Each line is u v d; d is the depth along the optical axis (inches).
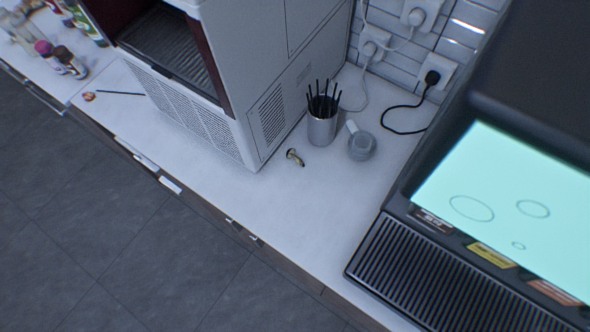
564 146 7.97
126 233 72.38
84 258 70.47
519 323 28.46
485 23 29.39
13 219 74.97
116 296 66.91
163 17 31.17
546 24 9.34
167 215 73.69
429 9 30.05
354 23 38.56
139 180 77.63
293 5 25.07
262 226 35.43
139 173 78.39
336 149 38.87
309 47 31.51
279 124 35.34
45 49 41.65
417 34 34.62
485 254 16.78
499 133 8.73
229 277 67.51
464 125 9.36
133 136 40.95
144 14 31.60
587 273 11.12
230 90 23.95
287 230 35.12
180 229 72.21
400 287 30.21
